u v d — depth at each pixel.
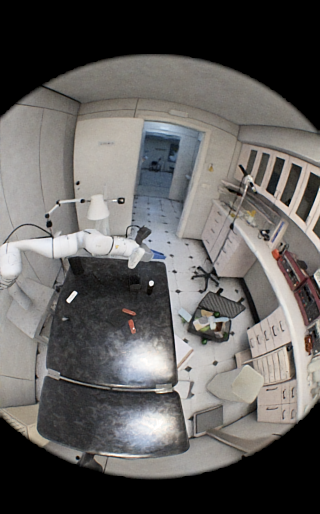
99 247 0.430
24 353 0.704
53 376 0.426
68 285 0.851
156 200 3.820
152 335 0.729
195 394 0.941
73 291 0.828
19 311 0.596
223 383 0.785
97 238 0.416
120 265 1.041
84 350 0.596
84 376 0.496
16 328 0.705
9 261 0.241
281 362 0.569
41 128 0.437
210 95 0.419
